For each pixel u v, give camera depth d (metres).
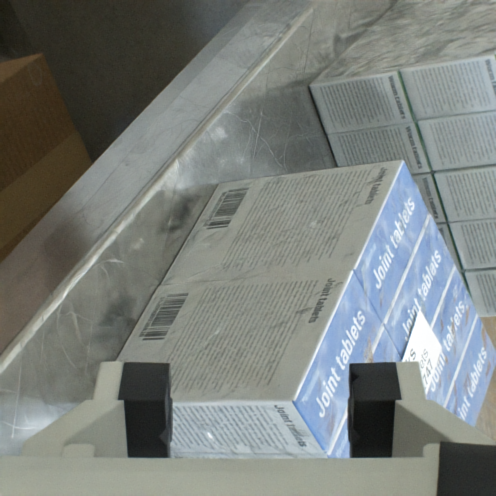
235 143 0.600
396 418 0.253
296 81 0.648
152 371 0.263
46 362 0.485
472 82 0.611
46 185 1.147
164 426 0.256
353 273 0.492
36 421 0.478
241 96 0.607
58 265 0.515
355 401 0.253
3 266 0.602
